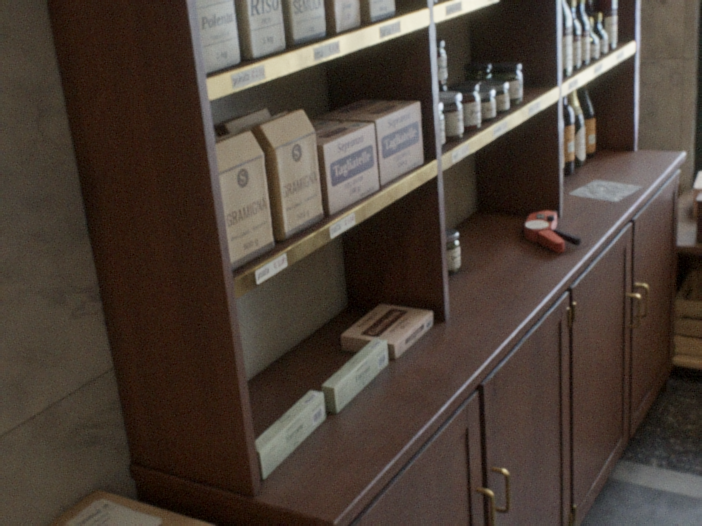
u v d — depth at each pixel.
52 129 1.542
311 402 1.814
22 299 1.529
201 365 1.599
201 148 1.442
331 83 2.167
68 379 1.631
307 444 1.785
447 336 2.156
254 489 1.641
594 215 2.817
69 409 1.640
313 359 2.106
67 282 1.605
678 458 3.251
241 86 1.498
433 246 2.177
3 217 1.481
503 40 2.725
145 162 1.509
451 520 1.997
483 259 2.569
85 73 1.509
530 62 2.708
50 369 1.594
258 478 1.648
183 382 1.635
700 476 3.148
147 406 1.703
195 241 1.512
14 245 1.504
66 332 1.615
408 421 1.830
